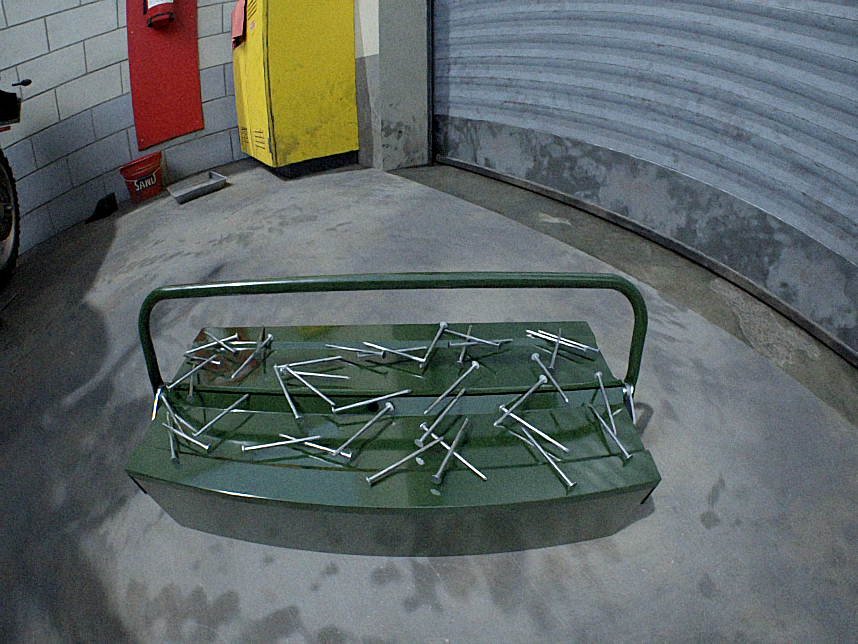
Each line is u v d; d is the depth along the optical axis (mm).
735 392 426
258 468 246
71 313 605
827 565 183
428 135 1360
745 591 204
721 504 294
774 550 227
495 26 920
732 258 666
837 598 150
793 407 383
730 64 465
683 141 660
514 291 638
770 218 548
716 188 639
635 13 573
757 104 461
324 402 301
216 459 248
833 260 436
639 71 659
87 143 1170
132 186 1319
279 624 225
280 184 1260
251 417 293
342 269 704
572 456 262
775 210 531
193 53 1306
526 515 243
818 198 427
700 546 262
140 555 244
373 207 986
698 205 696
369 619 239
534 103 959
